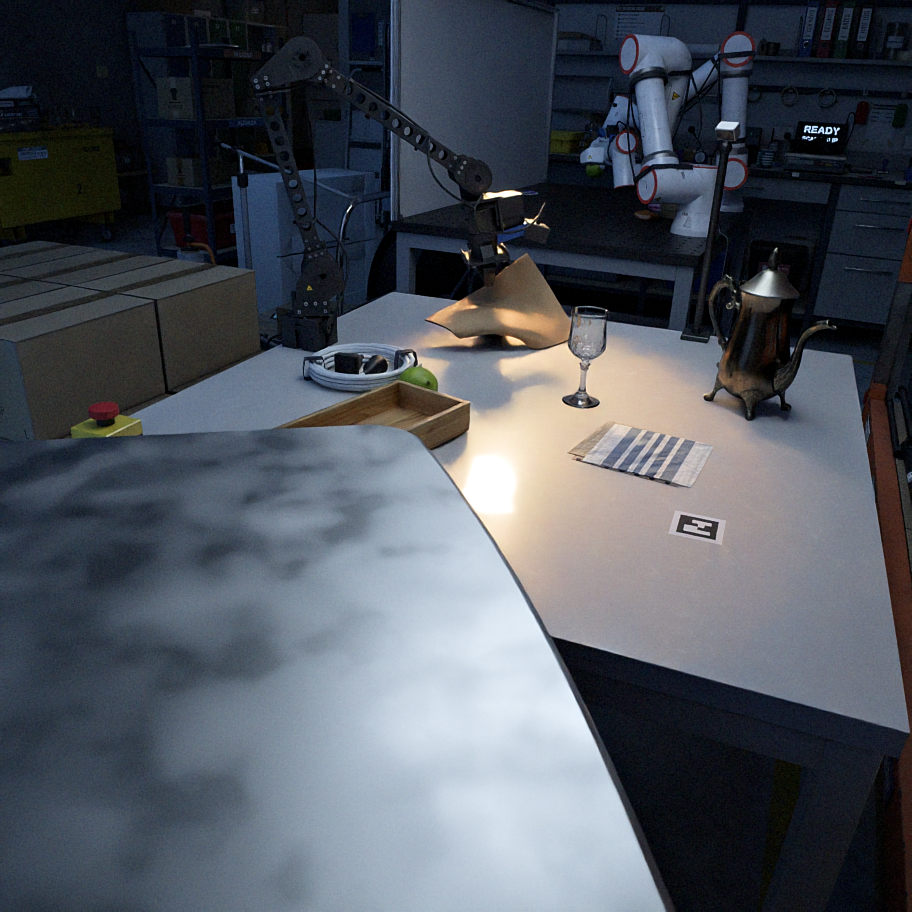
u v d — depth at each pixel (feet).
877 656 2.543
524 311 5.533
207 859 0.939
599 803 1.035
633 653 2.528
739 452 3.976
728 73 9.079
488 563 1.554
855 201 12.894
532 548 3.087
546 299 5.675
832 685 2.411
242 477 1.853
